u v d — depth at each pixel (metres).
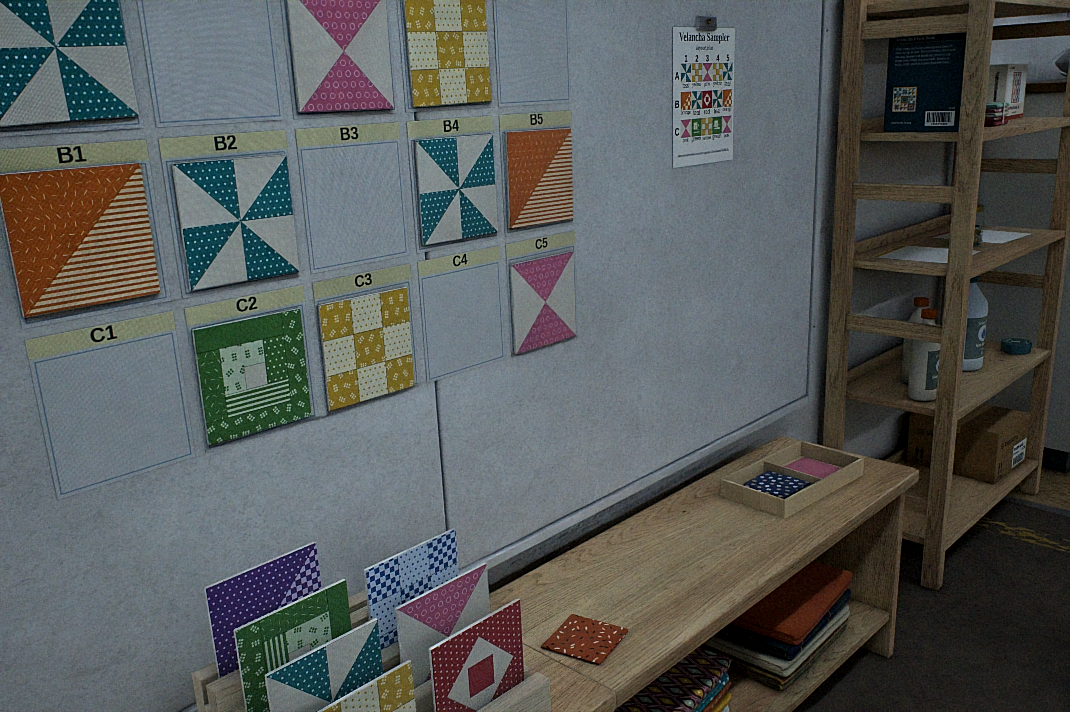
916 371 2.409
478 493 1.589
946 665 2.131
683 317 1.936
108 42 1.036
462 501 1.564
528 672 1.296
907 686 2.064
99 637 1.152
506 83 1.475
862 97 2.443
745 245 2.061
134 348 1.121
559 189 1.594
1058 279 2.763
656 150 1.778
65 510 1.096
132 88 1.062
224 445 1.229
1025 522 2.784
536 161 1.543
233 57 1.148
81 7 1.010
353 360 1.346
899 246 2.576
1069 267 2.943
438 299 1.450
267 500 1.291
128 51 1.058
